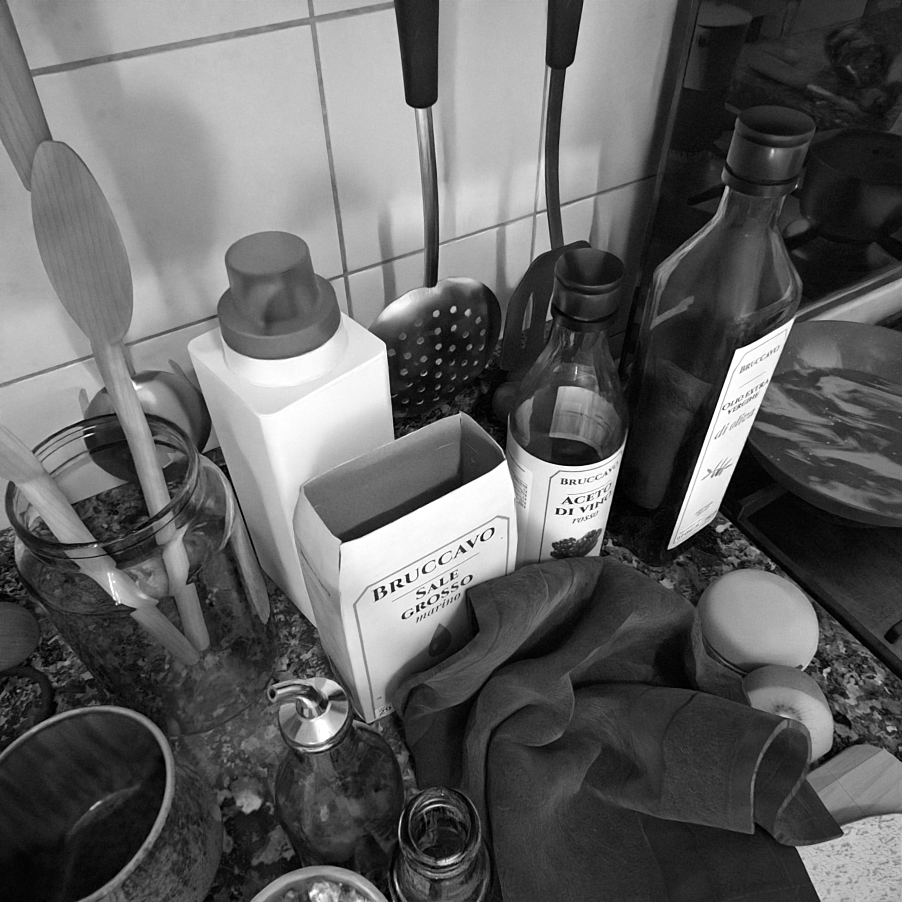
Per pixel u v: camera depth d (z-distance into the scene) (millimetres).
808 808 367
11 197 357
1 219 361
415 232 492
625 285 642
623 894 355
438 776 399
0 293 383
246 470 406
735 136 327
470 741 382
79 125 353
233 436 390
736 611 434
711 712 362
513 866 349
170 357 457
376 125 430
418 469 394
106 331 326
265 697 446
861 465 583
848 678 451
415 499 410
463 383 513
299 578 442
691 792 353
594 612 408
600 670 424
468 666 371
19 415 430
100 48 338
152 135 372
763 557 512
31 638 452
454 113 451
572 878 360
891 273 718
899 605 542
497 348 591
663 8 481
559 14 378
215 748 425
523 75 459
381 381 379
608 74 491
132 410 351
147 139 372
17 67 277
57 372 426
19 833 351
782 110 329
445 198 487
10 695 448
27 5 315
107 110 355
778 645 422
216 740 428
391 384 474
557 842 372
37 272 385
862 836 362
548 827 373
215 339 377
